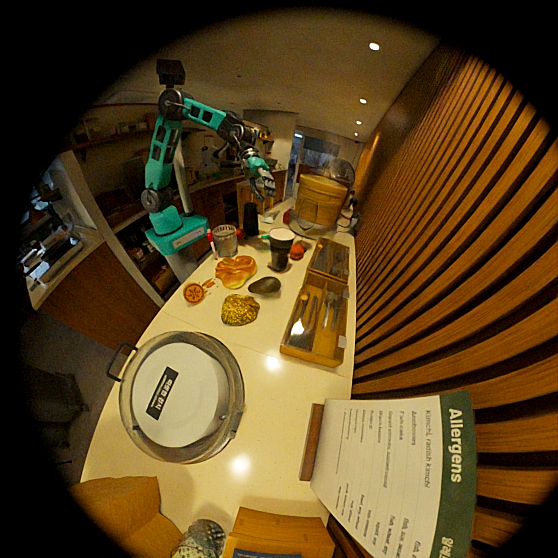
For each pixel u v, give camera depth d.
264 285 0.399
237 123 0.227
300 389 0.325
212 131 1.007
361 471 0.133
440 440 0.080
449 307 0.155
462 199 0.143
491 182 0.082
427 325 0.189
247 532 0.087
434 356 0.171
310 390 0.329
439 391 0.141
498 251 0.095
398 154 0.412
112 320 0.578
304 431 0.272
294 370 0.348
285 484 0.195
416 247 0.257
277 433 0.257
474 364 0.100
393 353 0.270
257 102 1.164
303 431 0.271
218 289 0.419
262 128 1.745
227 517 0.119
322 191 0.522
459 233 0.148
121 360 0.704
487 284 0.103
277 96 0.961
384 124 0.795
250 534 0.084
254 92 0.827
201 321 0.348
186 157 0.964
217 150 0.813
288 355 0.361
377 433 0.149
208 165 0.933
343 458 0.173
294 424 0.276
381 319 0.336
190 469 0.158
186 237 0.531
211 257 0.487
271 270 0.522
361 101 0.757
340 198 0.572
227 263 0.452
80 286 0.303
